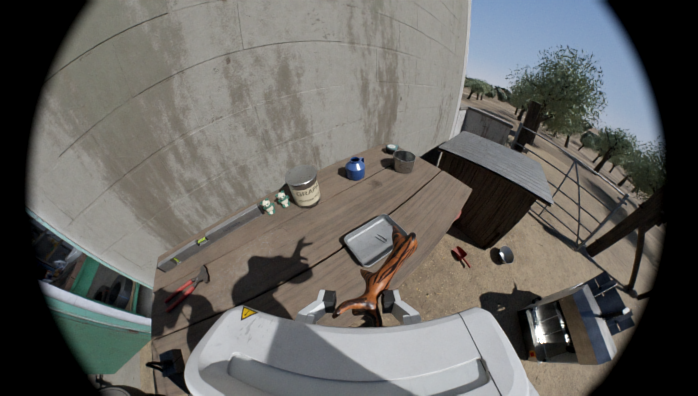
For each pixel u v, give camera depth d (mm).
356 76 596
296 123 573
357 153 887
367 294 116
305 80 486
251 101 414
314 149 698
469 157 962
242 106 403
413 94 891
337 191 629
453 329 55
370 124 821
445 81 1044
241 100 389
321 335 66
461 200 549
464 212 1184
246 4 185
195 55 200
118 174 153
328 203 583
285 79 440
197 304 252
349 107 679
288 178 507
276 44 337
